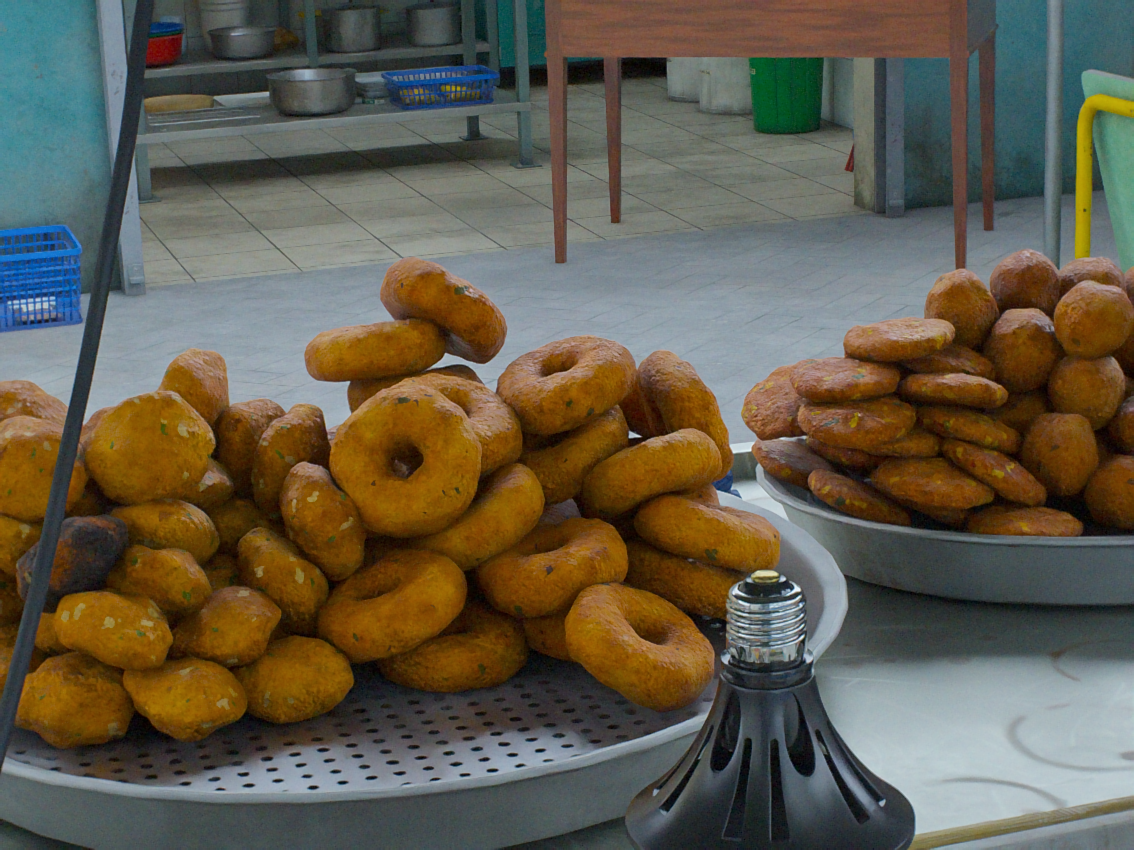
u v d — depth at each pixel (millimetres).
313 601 1096
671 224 7372
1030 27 7433
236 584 1113
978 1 6593
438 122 9456
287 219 7677
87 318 656
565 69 6764
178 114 8405
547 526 1133
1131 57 7563
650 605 1090
